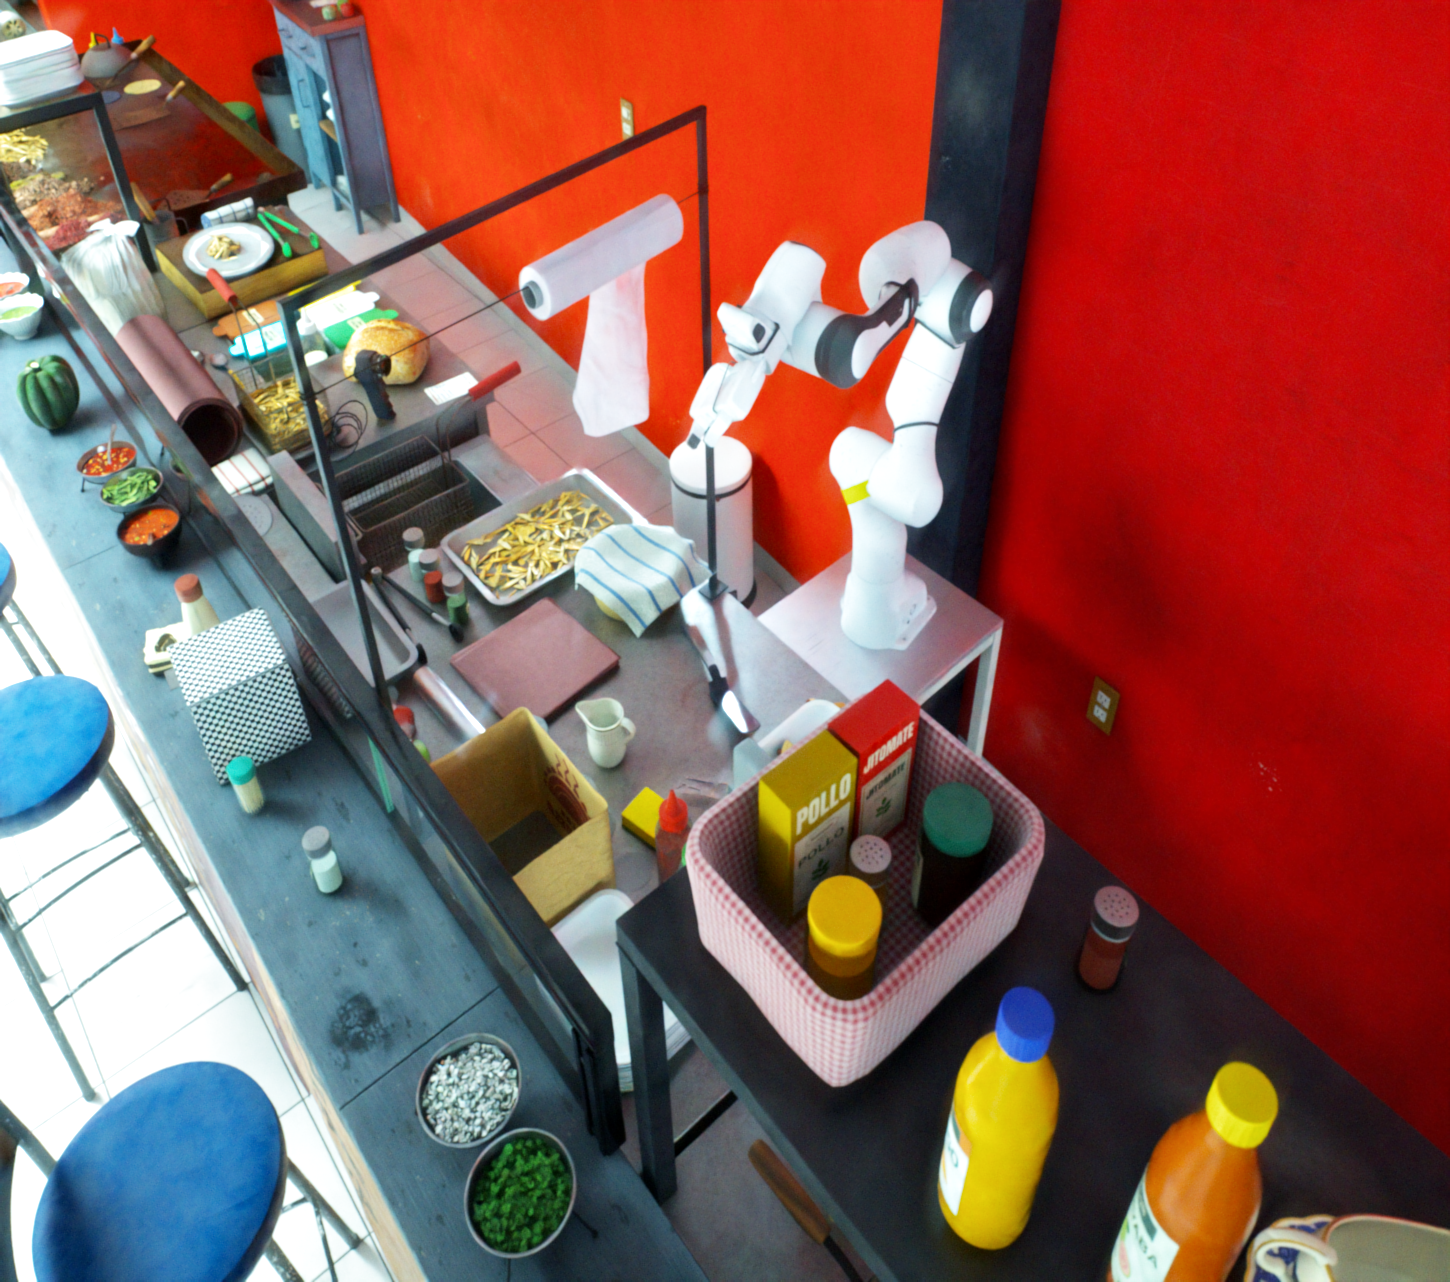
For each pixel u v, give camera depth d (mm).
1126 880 2777
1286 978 2445
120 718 3203
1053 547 2597
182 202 3448
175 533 2167
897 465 2143
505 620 2165
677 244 3543
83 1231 1626
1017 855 1008
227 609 2100
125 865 3012
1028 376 2481
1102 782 2729
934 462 2163
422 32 4677
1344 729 2112
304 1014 1528
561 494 2431
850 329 1724
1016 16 2046
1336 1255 805
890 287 1834
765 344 1698
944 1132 965
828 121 2749
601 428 4408
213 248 3078
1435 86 1621
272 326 2945
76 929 2878
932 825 1021
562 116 3896
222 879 1683
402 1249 1888
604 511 2380
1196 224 2014
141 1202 1654
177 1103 1754
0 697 2373
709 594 2200
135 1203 1653
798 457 3375
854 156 2713
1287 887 2356
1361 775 2115
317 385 2767
